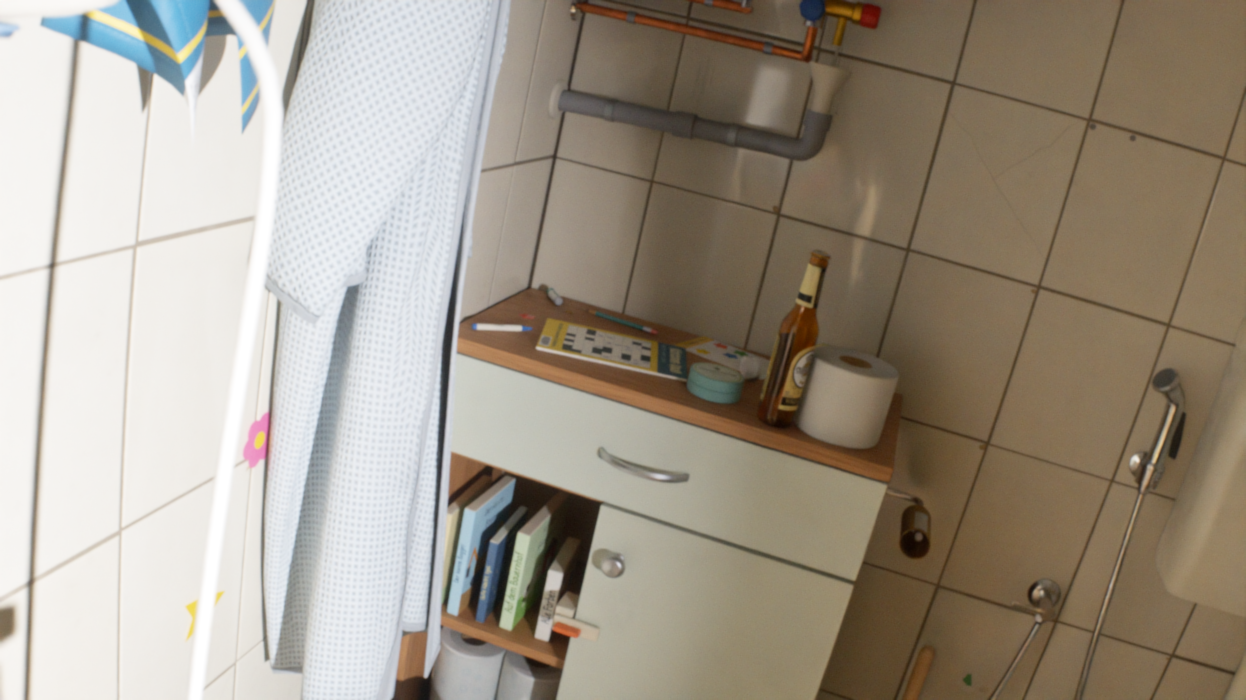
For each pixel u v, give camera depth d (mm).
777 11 1563
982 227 1558
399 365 1022
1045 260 1544
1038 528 1645
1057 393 1586
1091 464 1597
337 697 1089
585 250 1742
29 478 758
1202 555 1439
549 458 1468
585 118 1687
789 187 1626
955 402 1635
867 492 1354
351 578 1061
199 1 625
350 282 963
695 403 1408
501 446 1484
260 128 926
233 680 1161
